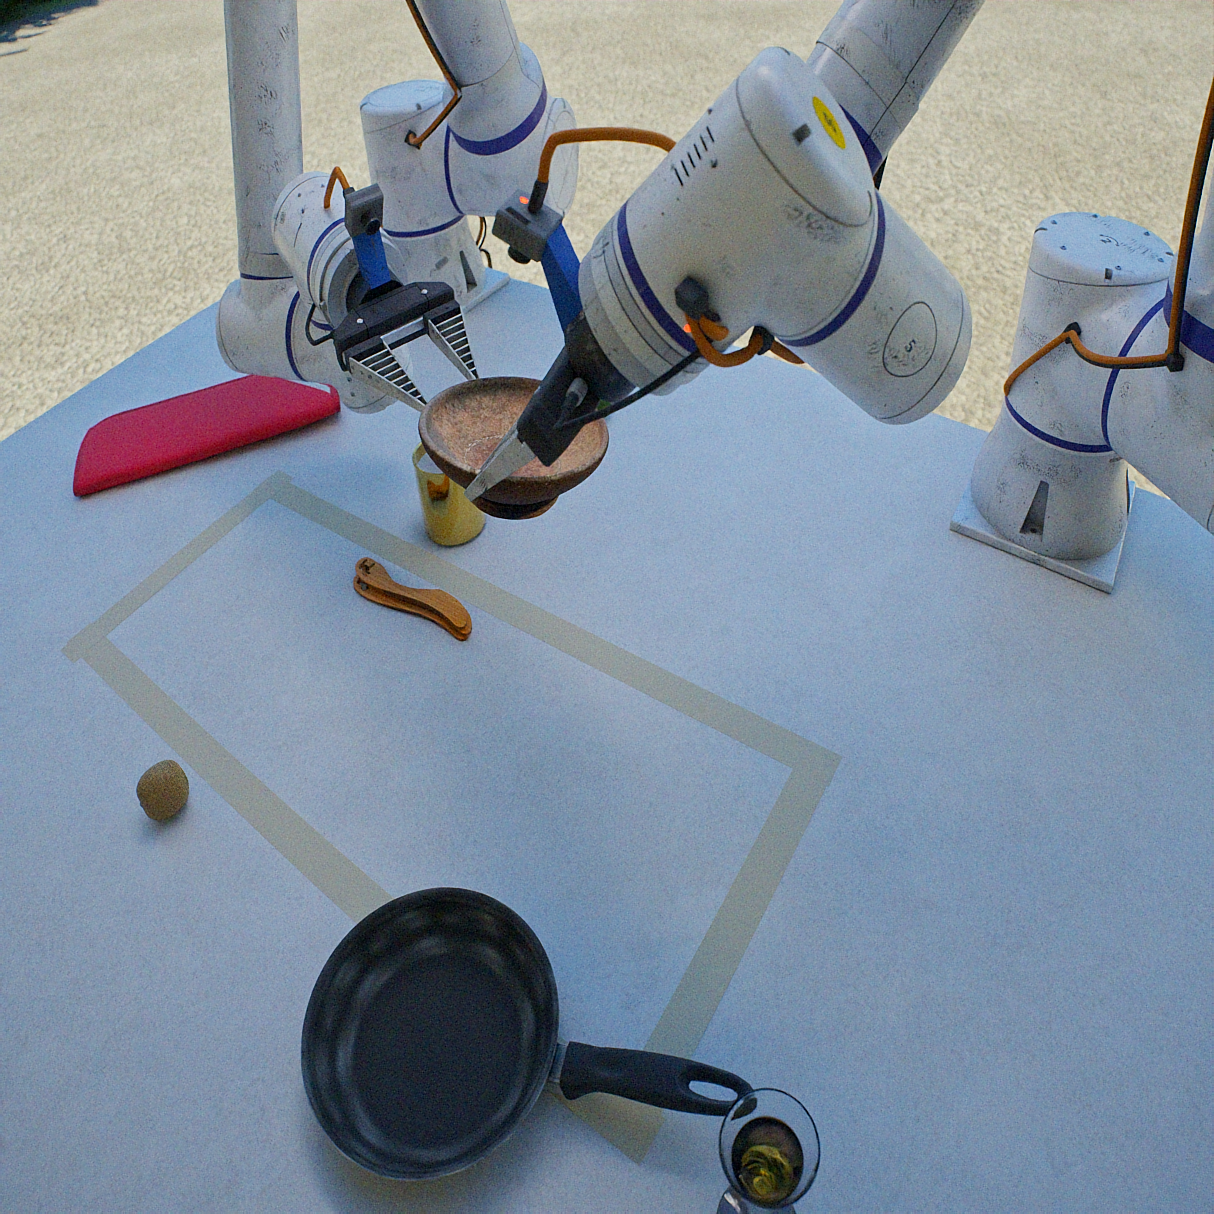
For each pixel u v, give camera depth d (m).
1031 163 4.047
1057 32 5.841
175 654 1.004
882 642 0.963
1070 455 0.971
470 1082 0.668
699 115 4.624
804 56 5.403
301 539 1.134
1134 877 0.752
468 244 1.516
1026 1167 0.604
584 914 0.767
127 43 7.309
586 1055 0.641
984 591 1.008
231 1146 0.640
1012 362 1.010
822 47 0.632
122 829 0.841
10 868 0.813
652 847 0.809
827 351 0.552
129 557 1.130
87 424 1.369
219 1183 0.622
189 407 1.311
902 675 0.930
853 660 0.948
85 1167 0.629
